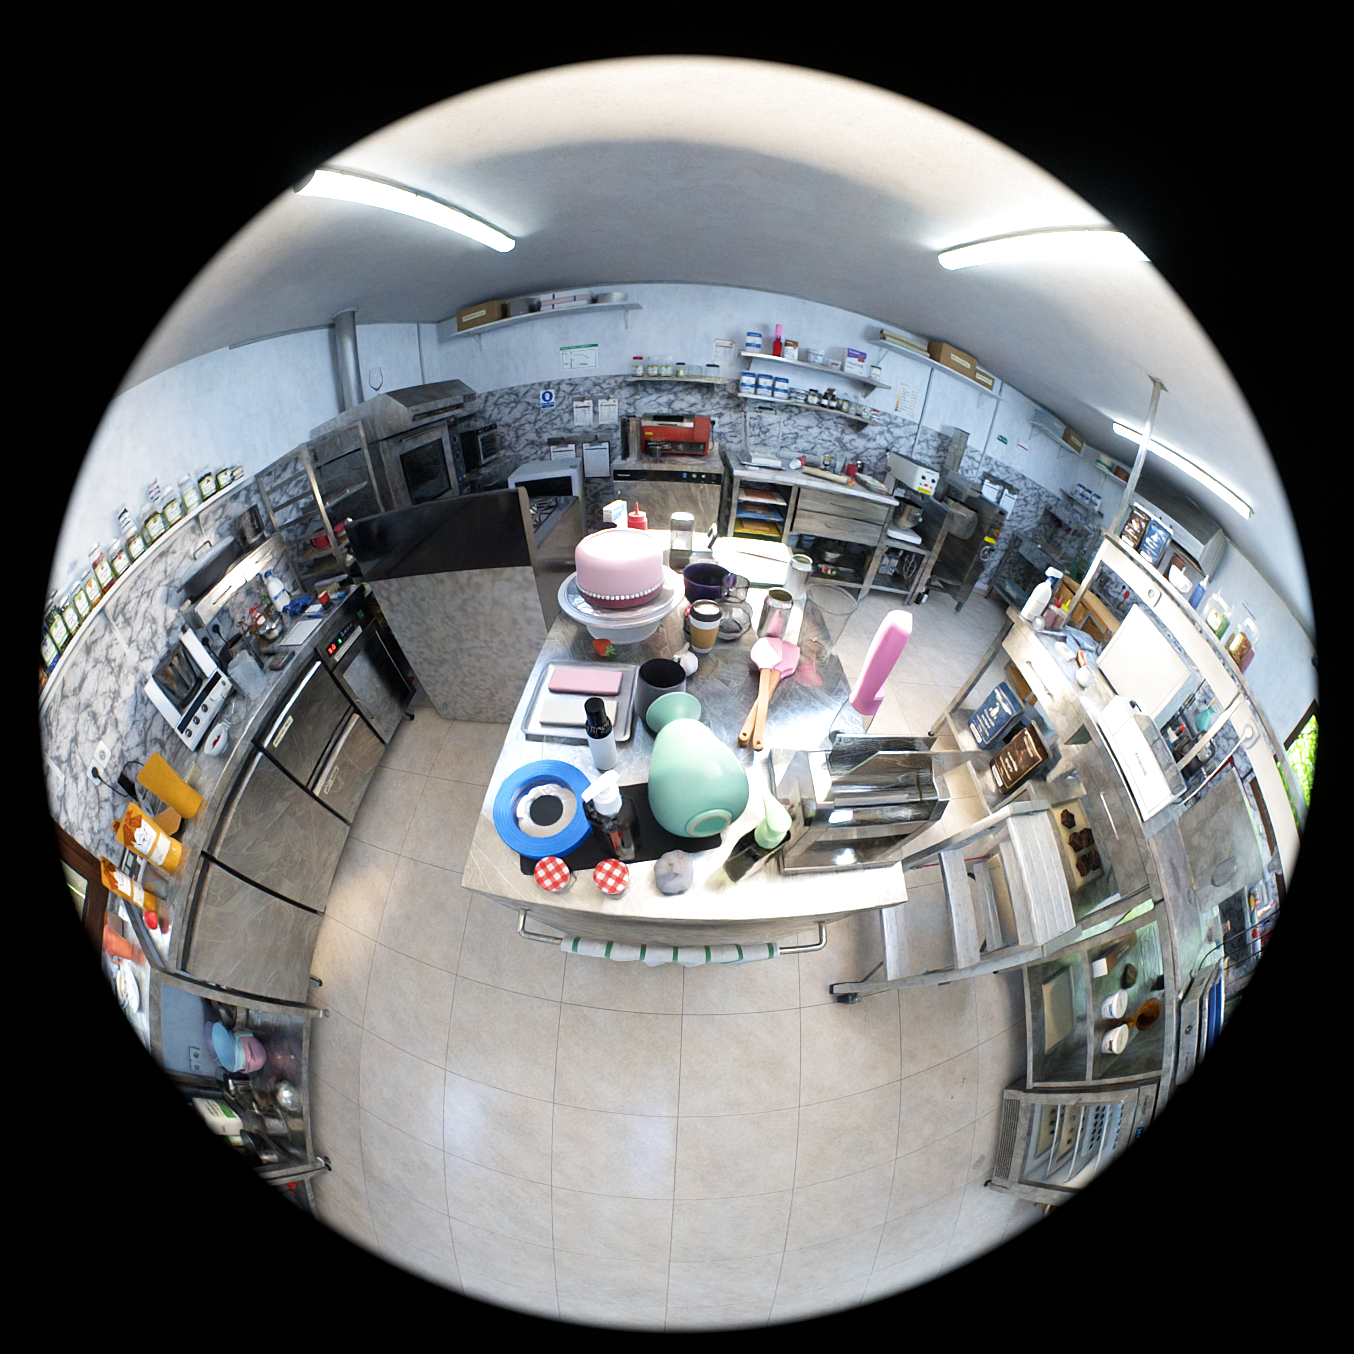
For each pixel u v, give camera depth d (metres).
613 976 1.007
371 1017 0.679
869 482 2.082
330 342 0.691
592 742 0.515
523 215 0.420
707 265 1.117
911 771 0.356
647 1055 0.810
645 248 0.893
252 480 0.680
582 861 0.469
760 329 1.693
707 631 0.720
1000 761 1.296
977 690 2.065
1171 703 0.506
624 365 1.956
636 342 1.815
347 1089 0.380
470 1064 0.678
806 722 0.663
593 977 0.997
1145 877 0.342
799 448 2.398
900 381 1.794
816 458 2.426
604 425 2.326
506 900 0.448
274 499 0.868
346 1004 0.671
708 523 2.295
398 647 2.089
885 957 0.819
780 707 0.685
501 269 0.879
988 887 0.920
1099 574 1.678
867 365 1.769
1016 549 2.661
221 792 0.462
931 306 0.884
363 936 0.906
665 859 0.445
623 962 1.045
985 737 1.409
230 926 0.347
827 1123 0.574
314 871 0.831
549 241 0.690
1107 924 0.668
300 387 0.693
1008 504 2.303
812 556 2.788
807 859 0.463
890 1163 0.357
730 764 0.444
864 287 0.987
